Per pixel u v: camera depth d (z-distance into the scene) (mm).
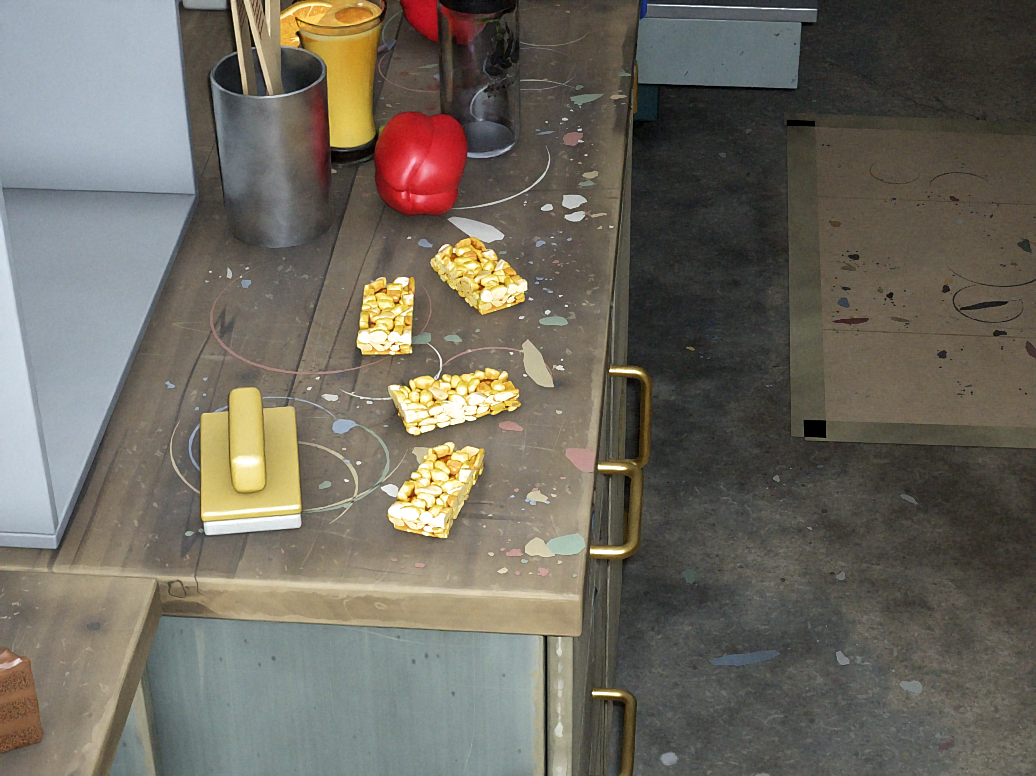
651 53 2938
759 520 2820
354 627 1370
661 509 2841
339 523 1387
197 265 1645
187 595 1353
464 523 1386
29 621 1312
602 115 1837
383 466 1436
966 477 2891
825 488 2874
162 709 1427
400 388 1474
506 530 1380
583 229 1683
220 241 1674
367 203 1719
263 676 1401
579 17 1994
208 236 1680
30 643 1296
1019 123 3699
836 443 2956
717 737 2494
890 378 3079
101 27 1630
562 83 1886
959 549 2768
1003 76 3846
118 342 1539
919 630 2641
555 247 1662
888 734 2495
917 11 4067
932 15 4052
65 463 1422
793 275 3305
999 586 2707
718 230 3419
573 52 1935
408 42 1954
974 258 3342
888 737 2491
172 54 1638
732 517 2826
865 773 2444
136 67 1647
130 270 1618
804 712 2526
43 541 1364
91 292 1593
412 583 1338
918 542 2780
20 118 1681
